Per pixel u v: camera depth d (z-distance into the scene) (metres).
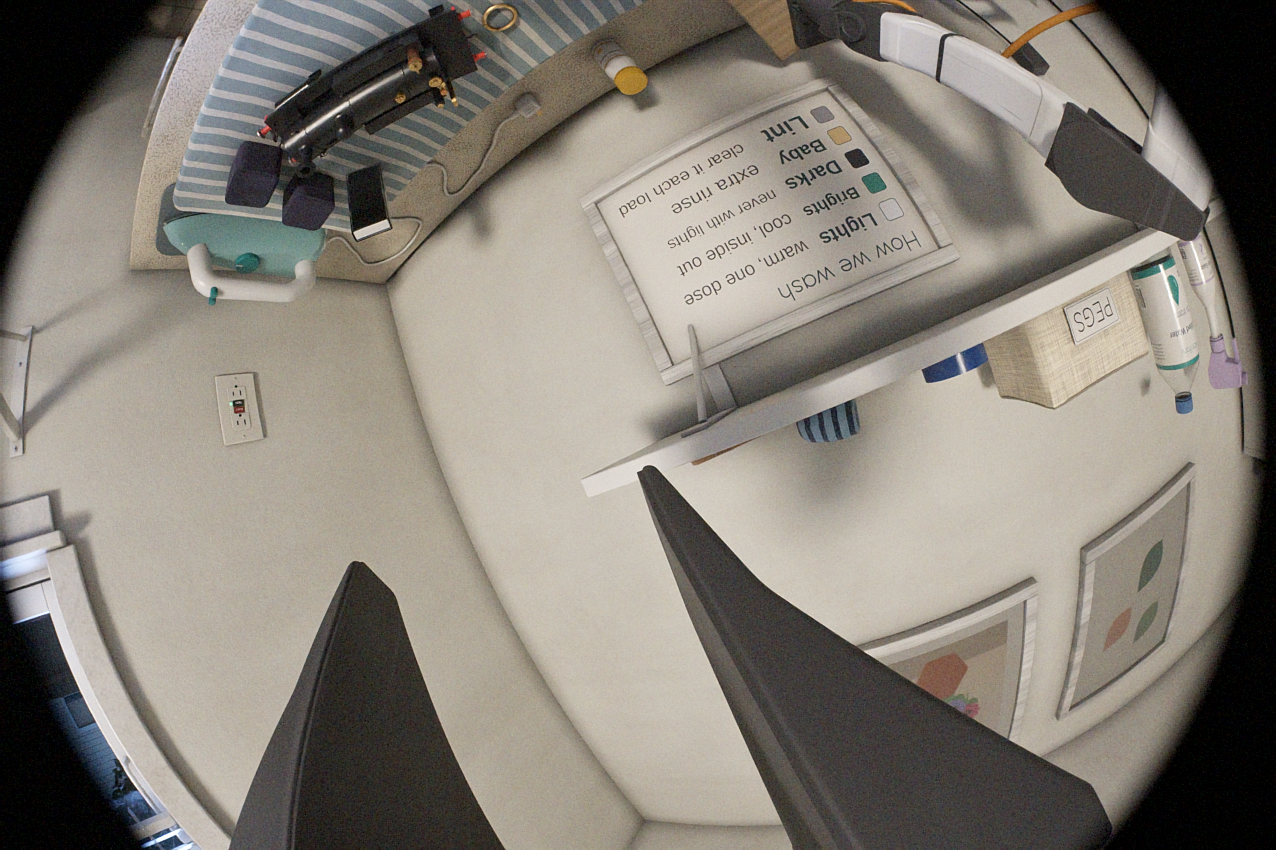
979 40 0.200
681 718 0.588
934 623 0.390
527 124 0.480
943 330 0.212
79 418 0.139
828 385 0.242
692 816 0.626
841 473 0.439
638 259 0.496
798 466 0.461
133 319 0.231
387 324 0.714
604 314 0.538
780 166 0.399
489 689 0.593
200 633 0.238
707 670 0.552
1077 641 0.258
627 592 0.589
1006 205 0.283
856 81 0.329
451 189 0.555
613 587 0.598
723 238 0.447
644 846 0.591
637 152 0.479
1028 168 0.247
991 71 0.107
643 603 0.580
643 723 0.625
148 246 0.217
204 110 0.112
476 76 0.274
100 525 0.150
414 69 0.179
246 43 0.087
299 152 0.197
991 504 0.354
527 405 0.613
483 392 0.649
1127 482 0.231
